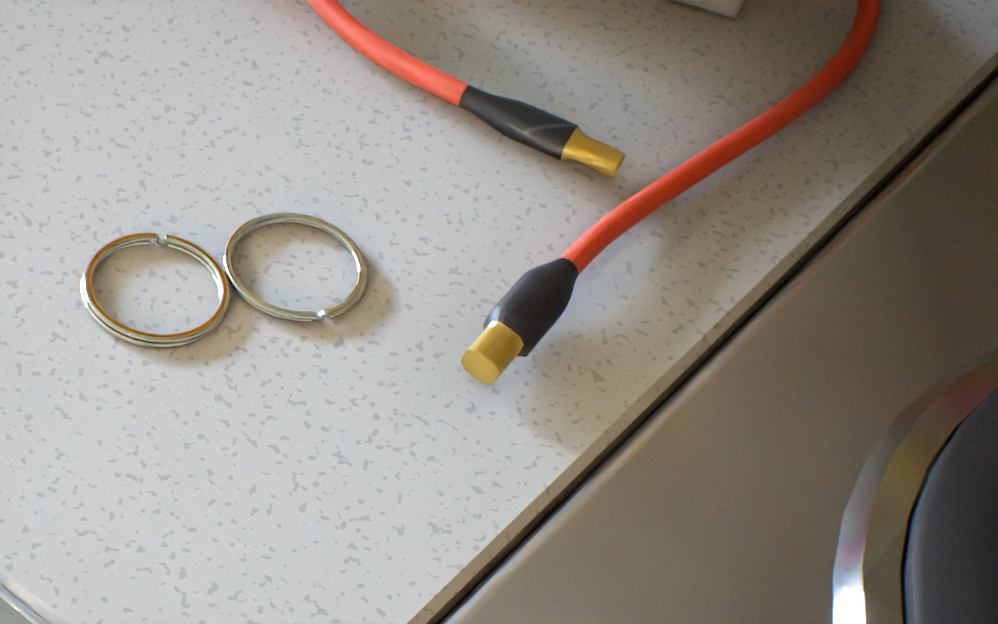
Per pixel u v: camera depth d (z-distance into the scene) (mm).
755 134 503
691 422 453
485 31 522
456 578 419
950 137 522
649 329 468
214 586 410
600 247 470
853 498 445
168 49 502
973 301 487
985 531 431
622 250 482
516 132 492
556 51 521
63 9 505
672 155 504
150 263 459
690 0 534
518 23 525
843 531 439
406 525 425
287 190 478
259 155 484
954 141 521
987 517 433
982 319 484
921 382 469
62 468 422
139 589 407
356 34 504
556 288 456
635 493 439
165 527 417
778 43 535
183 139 484
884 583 426
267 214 470
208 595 408
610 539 430
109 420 431
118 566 410
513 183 490
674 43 529
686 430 451
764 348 469
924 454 448
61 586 405
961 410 458
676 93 517
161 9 510
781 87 524
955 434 448
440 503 430
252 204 474
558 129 491
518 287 454
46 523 413
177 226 467
